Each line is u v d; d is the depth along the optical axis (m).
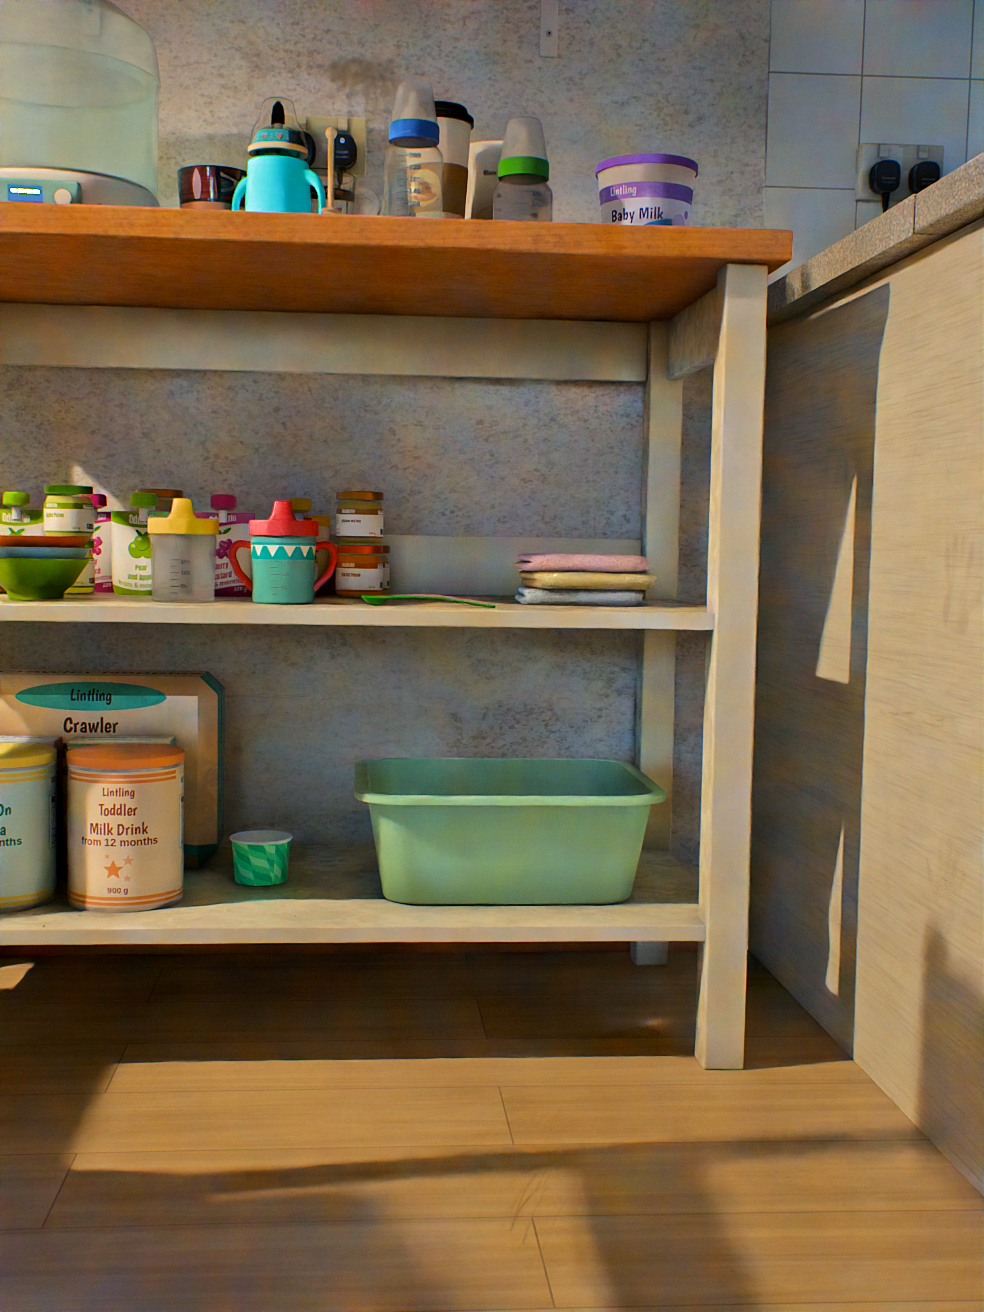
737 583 1.583
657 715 1.995
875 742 1.602
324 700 2.037
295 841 2.049
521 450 2.032
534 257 1.544
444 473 2.026
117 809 1.617
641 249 1.528
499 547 1.990
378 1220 1.253
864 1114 1.507
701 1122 1.477
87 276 1.707
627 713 2.073
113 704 1.809
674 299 1.792
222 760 1.902
